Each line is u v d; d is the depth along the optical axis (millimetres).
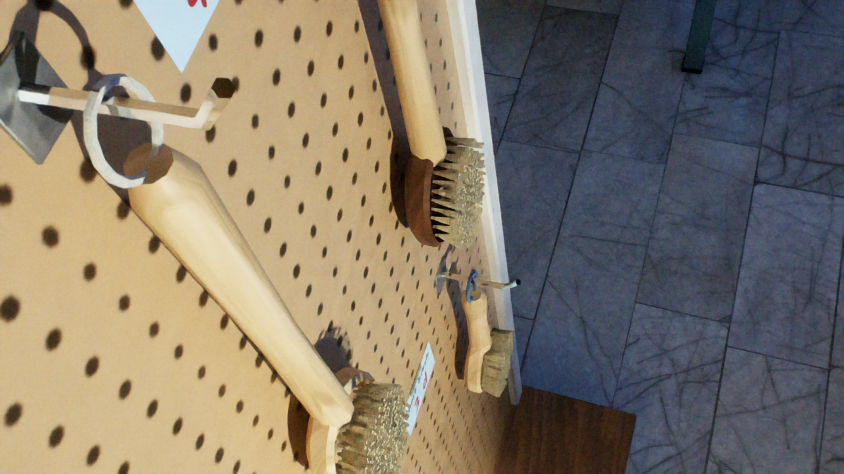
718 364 1537
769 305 1575
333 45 429
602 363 1570
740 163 1728
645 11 1955
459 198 550
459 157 545
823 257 1604
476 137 739
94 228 278
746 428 1475
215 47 325
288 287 439
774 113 1772
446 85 643
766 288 1592
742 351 1541
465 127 726
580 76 1894
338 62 440
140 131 291
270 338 351
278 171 399
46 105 243
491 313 1050
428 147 525
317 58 414
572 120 1840
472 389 907
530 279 1674
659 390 1530
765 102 1789
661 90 1843
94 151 224
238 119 353
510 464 1386
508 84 1914
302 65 400
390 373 662
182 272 336
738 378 1519
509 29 1991
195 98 319
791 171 1701
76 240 271
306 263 455
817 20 1870
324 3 409
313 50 408
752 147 1741
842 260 1595
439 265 738
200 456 384
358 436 480
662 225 1687
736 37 1881
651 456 1477
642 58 1892
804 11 1887
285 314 351
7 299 247
